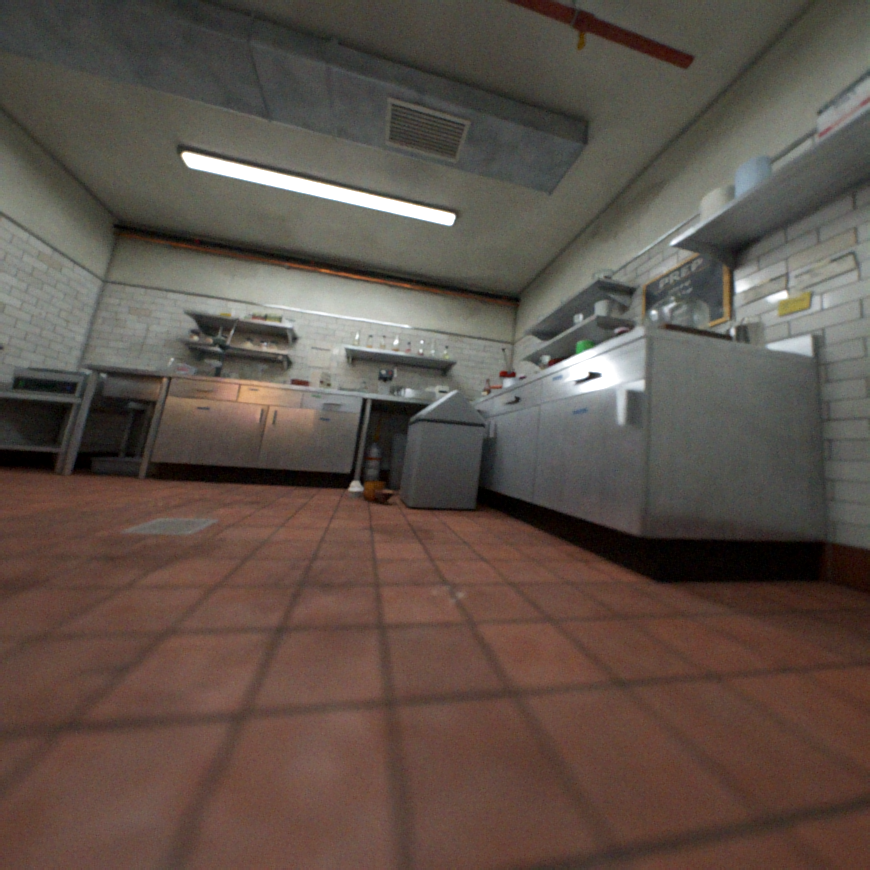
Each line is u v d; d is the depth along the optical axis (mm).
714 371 870
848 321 913
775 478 872
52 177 2007
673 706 367
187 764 261
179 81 1385
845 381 900
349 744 290
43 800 229
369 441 2768
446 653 434
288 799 241
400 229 2409
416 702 344
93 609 477
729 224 1114
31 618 443
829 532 885
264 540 873
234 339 2635
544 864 214
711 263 1314
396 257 2759
